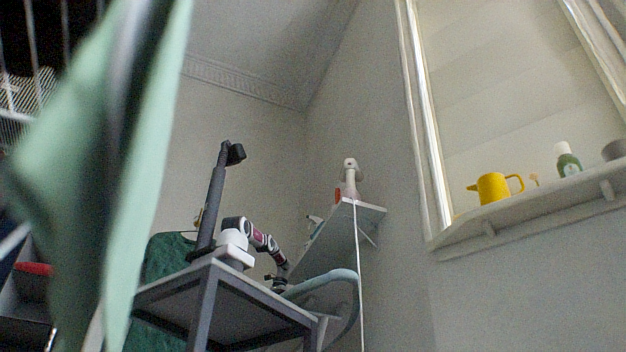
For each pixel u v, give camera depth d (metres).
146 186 0.527
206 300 1.091
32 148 0.279
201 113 3.344
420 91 1.818
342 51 3.083
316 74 3.499
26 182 0.311
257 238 1.715
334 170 2.570
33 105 2.367
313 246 1.966
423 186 1.548
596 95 1.387
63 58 0.761
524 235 1.251
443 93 1.800
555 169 1.340
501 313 1.193
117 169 0.412
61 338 0.552
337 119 2.778
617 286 1.063
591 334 1.044
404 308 1.461
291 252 2.934
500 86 1.639
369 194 1.979
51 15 0.715
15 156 0.269
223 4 3.130
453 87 1.784
